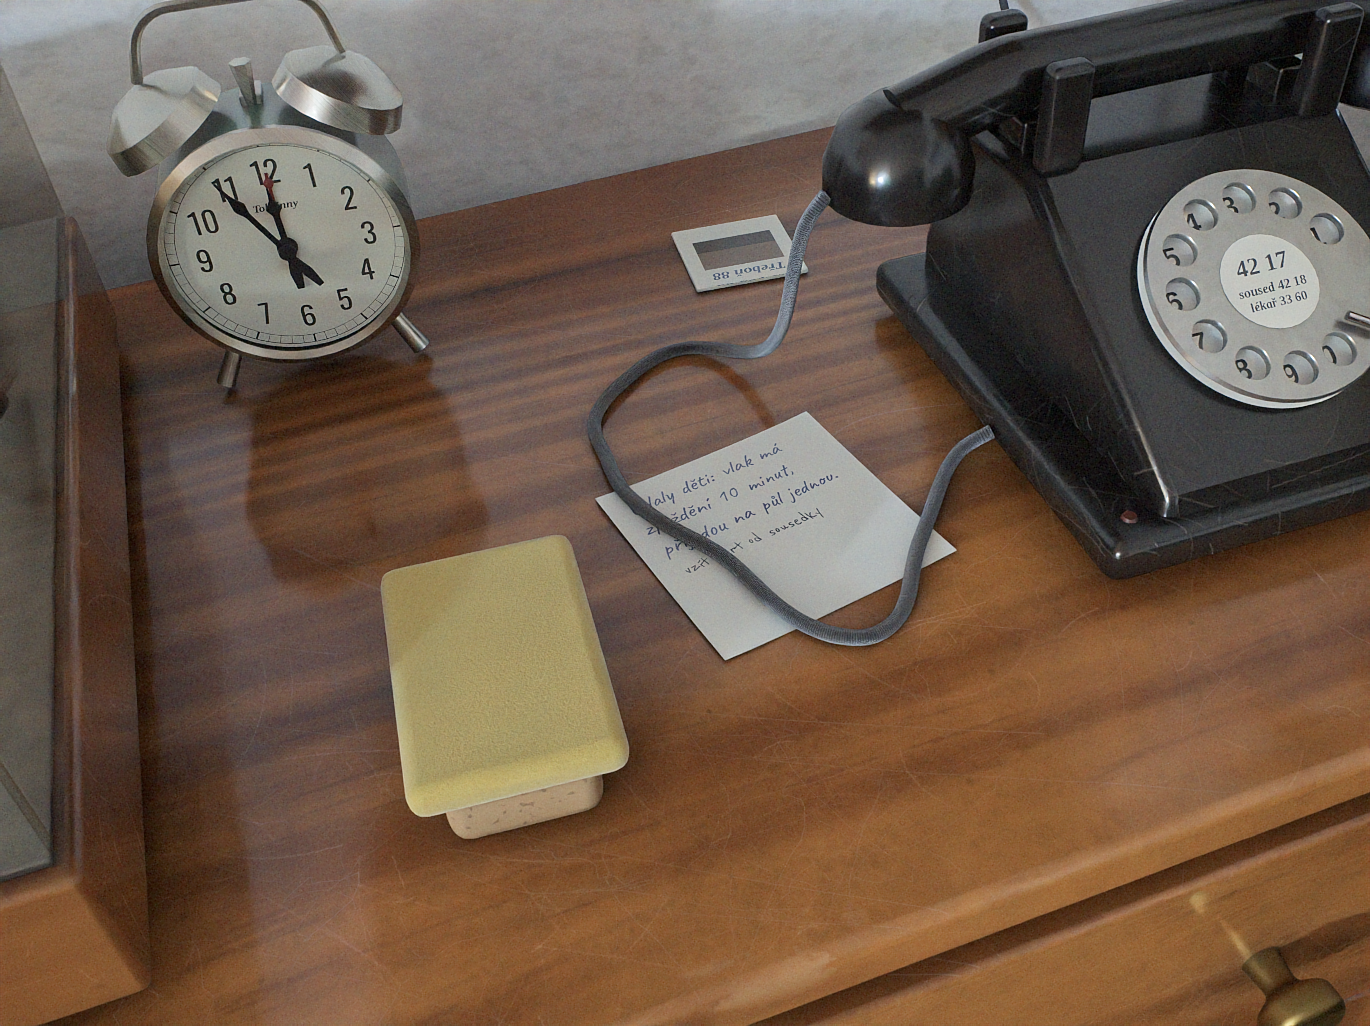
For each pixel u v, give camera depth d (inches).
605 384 20.47
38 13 21.31
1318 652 15.61
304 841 14.54
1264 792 14.25
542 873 14.04
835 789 14.60
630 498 18.12
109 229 23.90
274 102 18.74
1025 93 16.93
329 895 14.01
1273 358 16.51
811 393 19.97
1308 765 14.44
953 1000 14.21
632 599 16.98
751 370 20.50
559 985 13.08
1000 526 17.55
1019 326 18.49
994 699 15.40
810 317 21.48
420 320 22.14
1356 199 17.67
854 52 26.73
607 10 24.46
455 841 14.41
